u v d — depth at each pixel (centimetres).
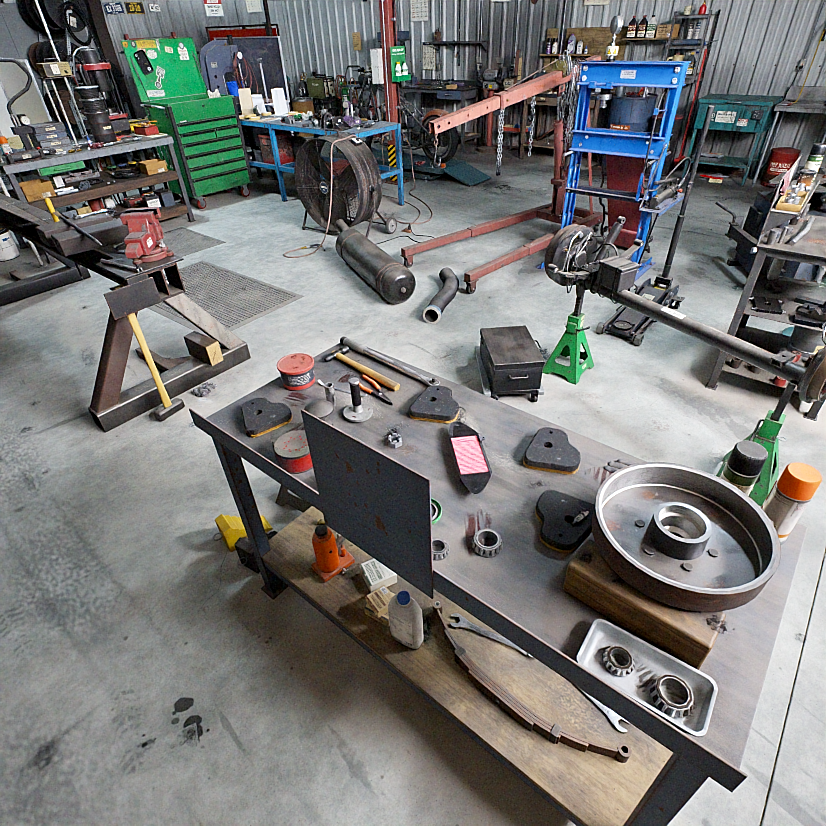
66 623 199.4
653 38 653.0
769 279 307.5
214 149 626.1
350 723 167.5
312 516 206.8
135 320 268.2
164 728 168.2
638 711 83.9
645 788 130.9
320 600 176.6
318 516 206.7
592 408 296.0
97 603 205.9
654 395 304.0
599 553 103.3
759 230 411.7
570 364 314.2
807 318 264.1
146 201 572.0
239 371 340.7
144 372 343.8
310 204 555.9
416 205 630.2
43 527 238.6
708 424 281.2
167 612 201.6
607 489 109.5
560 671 93.1
